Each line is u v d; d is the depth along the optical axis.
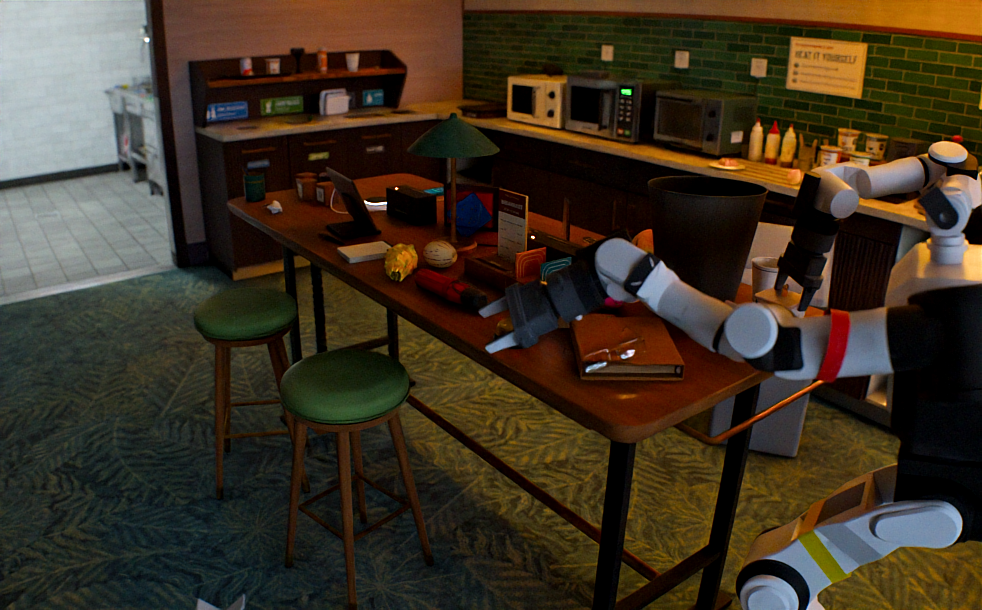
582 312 1.234
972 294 0.851
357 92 5.154
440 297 1.791
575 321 1.554
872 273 2.775
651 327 1.540
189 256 4.809
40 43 6.965
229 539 2.301
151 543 2.263
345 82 5.077
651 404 1.308
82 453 2.729
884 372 0.946
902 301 1.017
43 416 2.977
